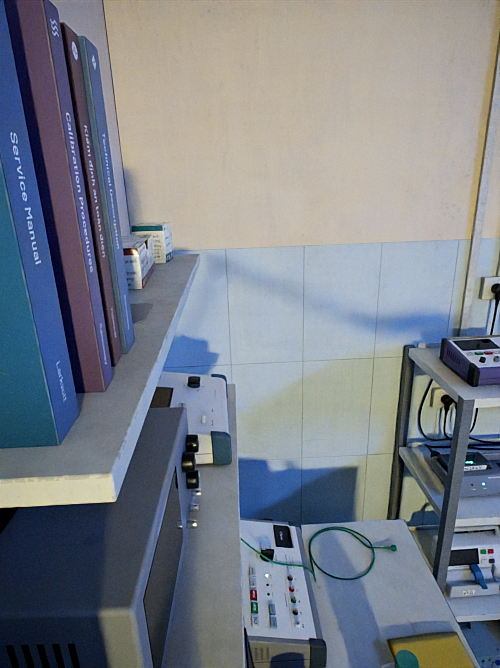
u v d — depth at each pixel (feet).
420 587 3.243
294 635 2.694
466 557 4.755
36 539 1.273
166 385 2.821
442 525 4.107
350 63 3.928
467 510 4.142
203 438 2.333
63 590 1.109
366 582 3.298
